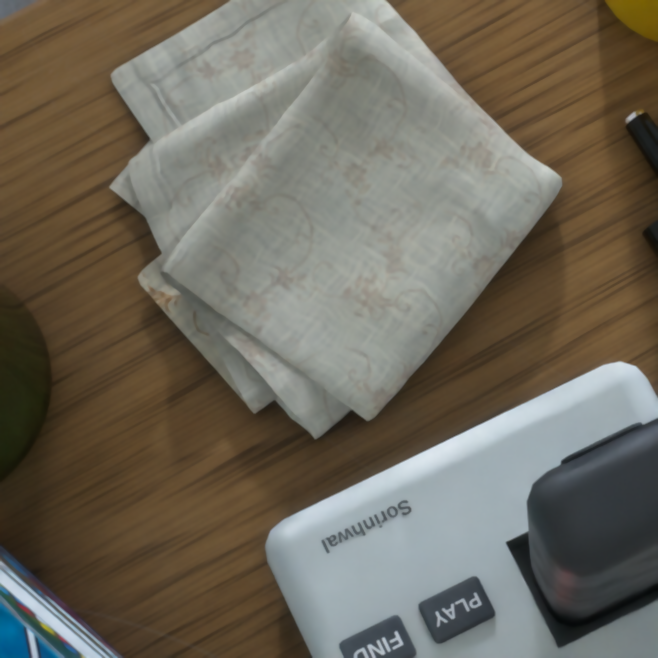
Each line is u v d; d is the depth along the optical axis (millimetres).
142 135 663
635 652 588
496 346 648
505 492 598
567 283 653
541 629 589
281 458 640
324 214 640
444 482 598
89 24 671
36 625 527
